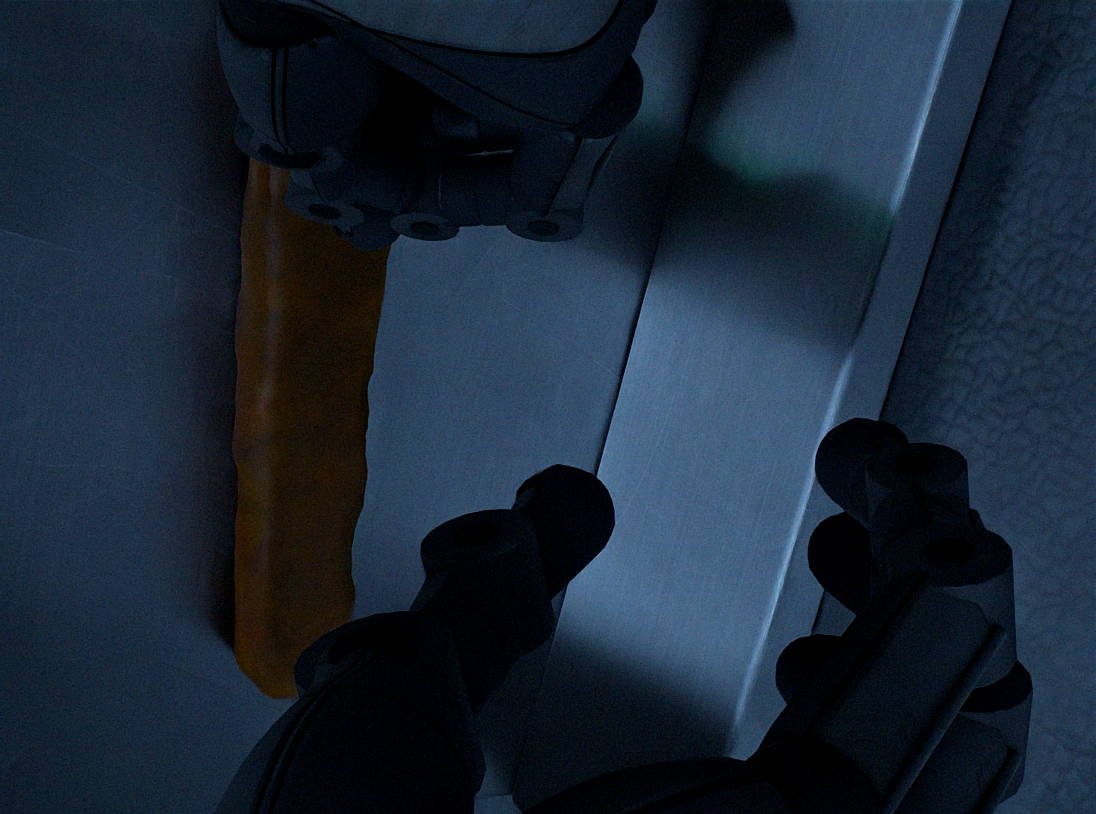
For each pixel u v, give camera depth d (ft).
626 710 1.738
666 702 1.680
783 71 1.563
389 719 0.632
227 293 1.503
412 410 1.655
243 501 1.522
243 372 1.480
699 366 1.655
